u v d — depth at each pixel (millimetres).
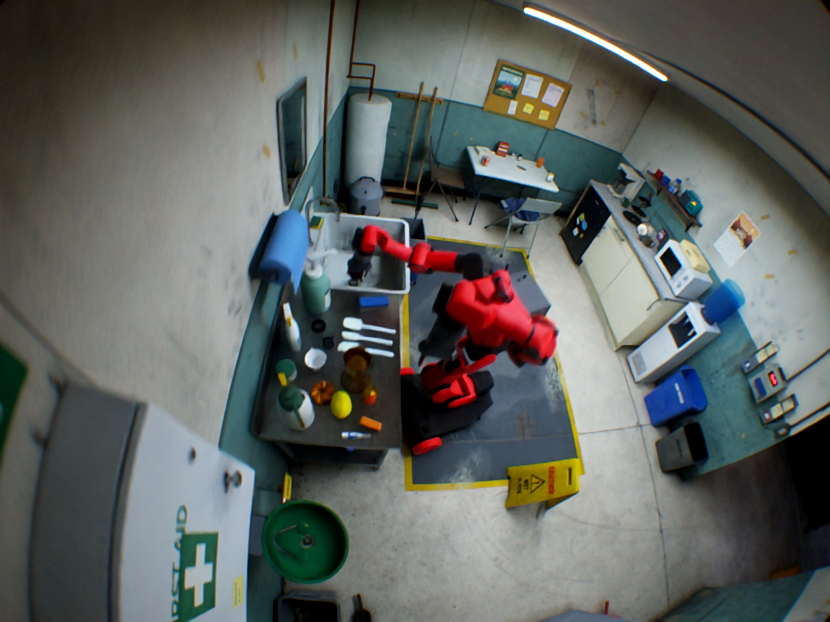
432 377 1718
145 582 201
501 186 3875
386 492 1884
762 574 1392
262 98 835
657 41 686
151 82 334
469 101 2968
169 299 548
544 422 2355
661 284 2272
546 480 1716
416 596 1499
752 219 1657
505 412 2359
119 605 145
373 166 3161
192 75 441
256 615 869
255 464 1143
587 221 3347
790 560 1387
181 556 294
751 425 1562
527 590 1570
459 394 2011
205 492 409
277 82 920
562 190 3877
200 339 703
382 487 1899
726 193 1903
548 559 1713
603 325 3109
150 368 486
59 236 240
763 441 1408
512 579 1616
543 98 2857
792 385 1243
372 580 1527
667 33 504
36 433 196
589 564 1691
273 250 1031
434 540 1738
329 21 1260
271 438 1167
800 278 1226
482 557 1699
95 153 270
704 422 2066
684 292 2169
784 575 1149
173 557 275
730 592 1103
